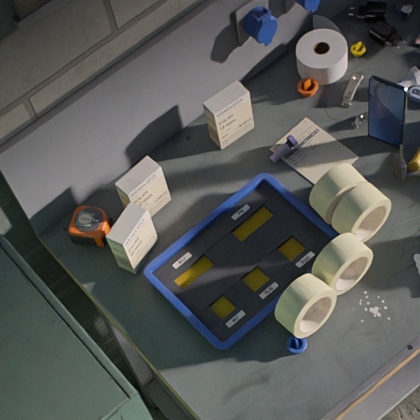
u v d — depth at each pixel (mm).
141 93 1699
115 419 1030
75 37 1525
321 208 1656
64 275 1969
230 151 1816
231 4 1692
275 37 1846
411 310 1625
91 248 1759
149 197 1725
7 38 1435
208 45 1729
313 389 1584
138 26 1603
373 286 1653
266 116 1841
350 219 1614
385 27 1862
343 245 1575
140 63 1642
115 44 1597
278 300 1564
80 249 1761
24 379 1044
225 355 1631
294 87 1864
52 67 1538
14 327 1075
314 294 1539
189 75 1753
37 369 1048
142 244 1693
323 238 1683
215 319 1639
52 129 1611
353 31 1907
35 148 1616
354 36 1901
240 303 1647
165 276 1689
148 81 1688
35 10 1411
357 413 2324
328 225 1683
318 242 1681
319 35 1850
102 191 1812
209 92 1829
